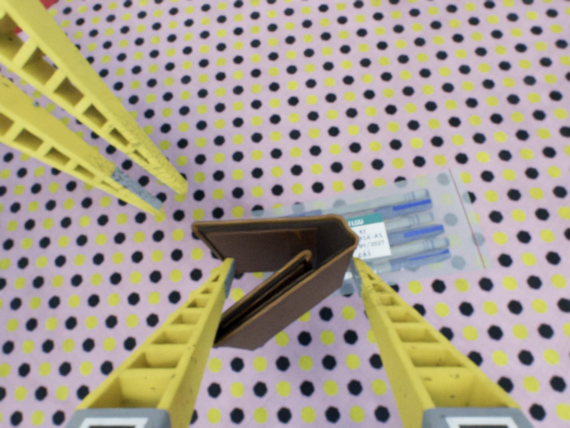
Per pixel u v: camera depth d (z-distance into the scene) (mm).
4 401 317
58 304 337
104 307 332
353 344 302
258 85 384
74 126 392
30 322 335
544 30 368
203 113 381
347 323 307
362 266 181
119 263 343
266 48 396
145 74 403
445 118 351
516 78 356
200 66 398
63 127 164
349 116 362
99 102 146
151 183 363
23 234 361
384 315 134
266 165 356
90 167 165
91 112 154
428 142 346
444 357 114
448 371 103
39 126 153
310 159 353
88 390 312
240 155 362
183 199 355
